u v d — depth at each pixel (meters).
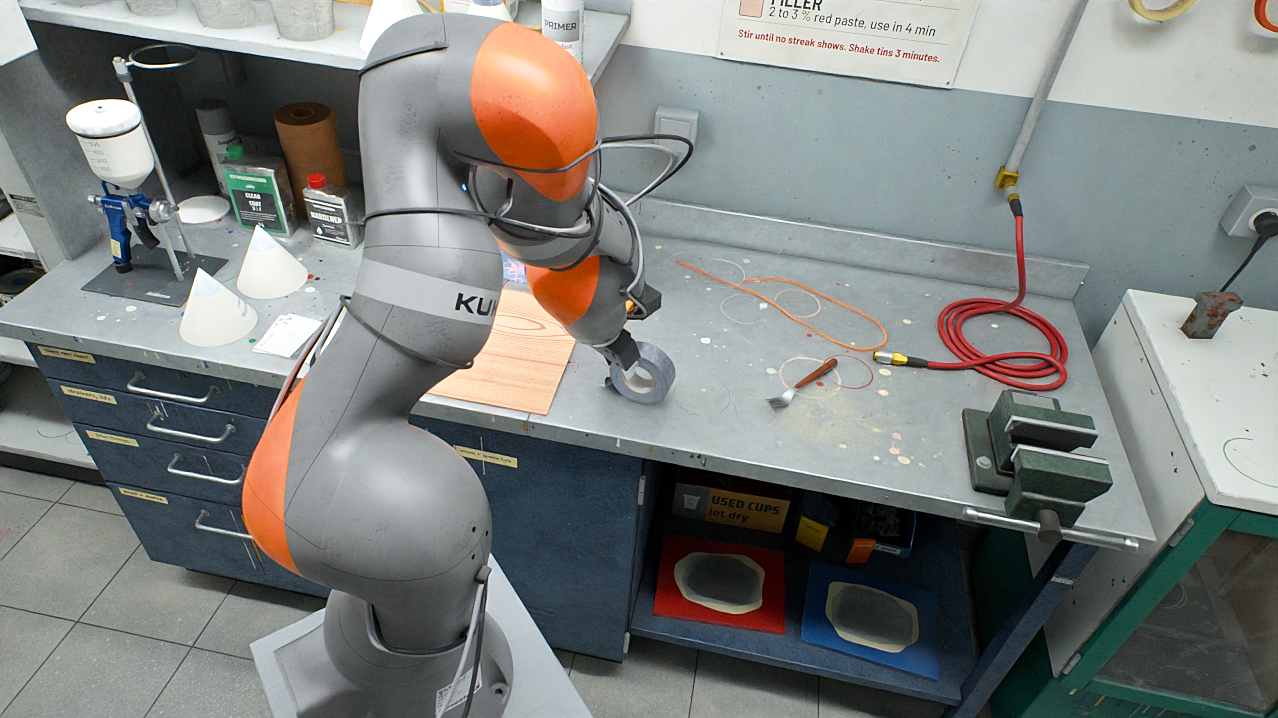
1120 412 1.556
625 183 1.768
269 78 1.776
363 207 1.813
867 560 1.997
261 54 1.326
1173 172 1.526
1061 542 1.403
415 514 0.730
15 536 2.162
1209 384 1.404
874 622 1.853
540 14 1.495
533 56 0.716
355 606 0.866
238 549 1.864
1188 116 1.458
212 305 1.428
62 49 1.499
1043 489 1.176
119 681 1.890
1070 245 1.658
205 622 2.009
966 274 1.713
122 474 1.752
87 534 2.178
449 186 0.769
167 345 1.437
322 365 0.757
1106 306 1.731
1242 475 1.247
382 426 0.782
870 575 1.965
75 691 1.868
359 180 1.867
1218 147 1.482
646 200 1.750
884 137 1.589
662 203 1.747
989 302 1.671
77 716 1.827
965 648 1.836
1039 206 1.618
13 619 1.989
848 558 1.975
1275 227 1.471
